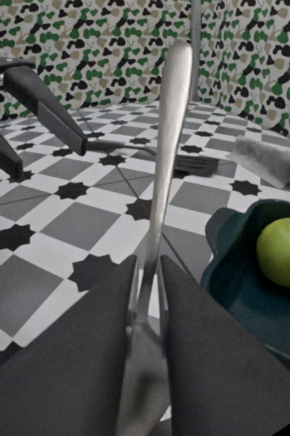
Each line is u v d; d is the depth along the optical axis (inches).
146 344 4.57
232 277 9.24
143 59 36.94
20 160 4.91
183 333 2.02
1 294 9.42
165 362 4.45
